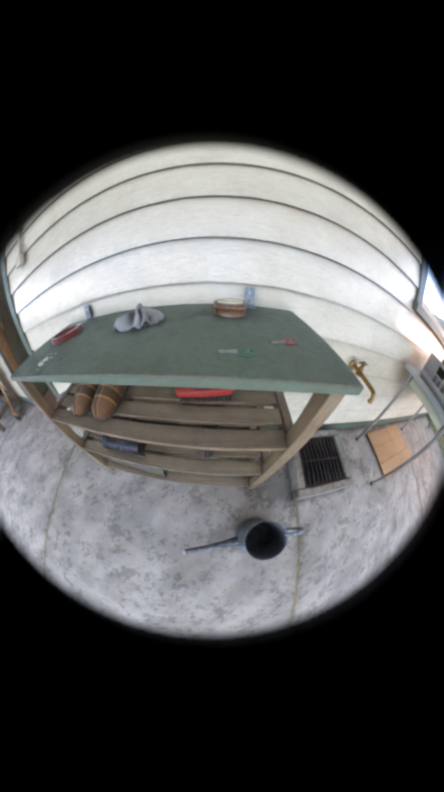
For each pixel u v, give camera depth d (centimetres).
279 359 21.1
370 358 50.7
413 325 28.6
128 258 34.6
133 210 21.9
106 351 24.1
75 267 31.9
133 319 31.3
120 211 20.5
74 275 34.9
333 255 26.8
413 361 41.3
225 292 43.6
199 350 22.6
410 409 74.1
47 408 37.6
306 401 75.2
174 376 18.5
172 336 26.6
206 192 18.9
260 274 37.5
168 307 43.0
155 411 43.3
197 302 46.3
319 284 35.7
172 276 39.7
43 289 33.8
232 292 43.4
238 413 42.8
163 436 37.5
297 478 66.5
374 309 34.3
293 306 43.6
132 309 47.9
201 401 46.7
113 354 23.0
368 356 50.4
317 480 64.8
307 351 23.3
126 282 40.1
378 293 29.4
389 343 41.6
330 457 73.1
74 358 23.5
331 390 17.9
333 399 21.2
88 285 38.9
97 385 46.2
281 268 35.2
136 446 52.6
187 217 25.8
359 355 51.2
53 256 25.2
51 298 38.9
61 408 45.6
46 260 25.0
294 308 44.0
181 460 56.0
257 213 23.4
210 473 52.4
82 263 31.6
